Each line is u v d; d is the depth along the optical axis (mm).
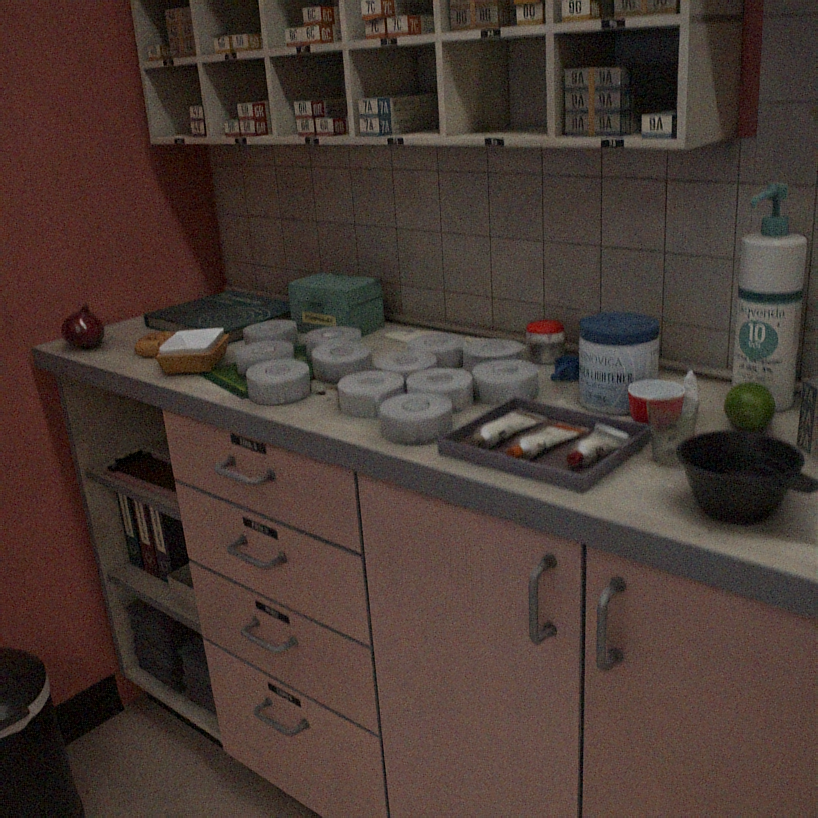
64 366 1677
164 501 1712
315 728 1532
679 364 1384
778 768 941
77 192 1780
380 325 1704
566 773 1158
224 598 1593
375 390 1279
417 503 1181
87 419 1853
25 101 1664
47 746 1641
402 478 1158
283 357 1463
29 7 1633
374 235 1731
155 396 1494
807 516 943
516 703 1178
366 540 1276
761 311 1164
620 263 1407
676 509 977
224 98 1705
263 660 1573
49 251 1759
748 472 1000
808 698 892
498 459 1090
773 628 894
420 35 1316
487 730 1235
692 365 1373
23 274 1728
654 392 1208
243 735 1715
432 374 1328
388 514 1226
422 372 1340
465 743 1276
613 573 1005
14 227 1696
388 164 1652
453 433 1166
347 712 1450
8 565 1818
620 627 1023
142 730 2025
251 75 1742
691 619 955
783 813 955
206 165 2001
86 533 1946
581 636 1069
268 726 1638
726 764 985
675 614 967
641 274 1390
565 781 1164
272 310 1778
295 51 1487
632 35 1281
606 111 1175
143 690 2145
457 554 1162
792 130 1177
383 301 1771
